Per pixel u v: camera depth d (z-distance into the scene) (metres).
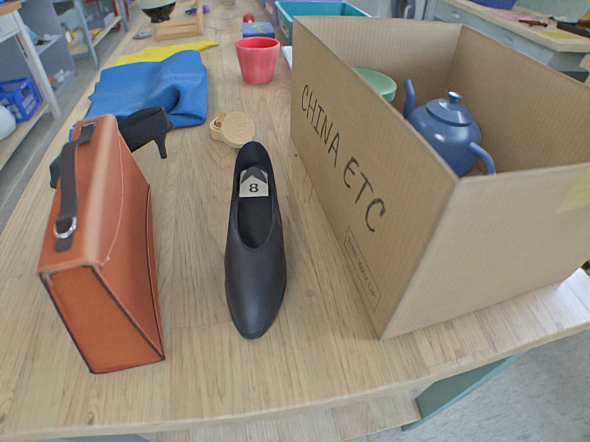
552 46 1.290
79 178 0.293
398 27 0.510
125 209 0.354
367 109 0.296
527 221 0.250
